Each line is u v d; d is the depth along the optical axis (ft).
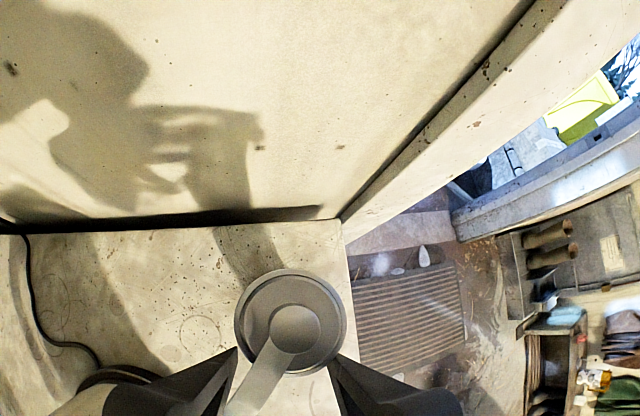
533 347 3.750
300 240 0.829
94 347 0.544
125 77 0.251
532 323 4.124
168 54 0.242
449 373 3.451
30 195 0.445
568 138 6.720
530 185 2.626
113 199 0.617
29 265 0.544
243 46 0.262
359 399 0.228
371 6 0.220
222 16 0.212
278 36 0.256
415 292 3.864
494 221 3.427
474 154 0.515
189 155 0.487
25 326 0.453
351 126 0.471
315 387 0.666
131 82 0.263
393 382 0.236
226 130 0.430
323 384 0.674
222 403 0.252
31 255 0.563
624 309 1.827
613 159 1.271
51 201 0.523
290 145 0.515
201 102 0.346
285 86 0.347
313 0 0.210
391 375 3.307
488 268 4.352
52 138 0.293
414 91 0.376
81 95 0.243
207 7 0.195
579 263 3.269
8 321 0.417
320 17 0.234
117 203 0.651
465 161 0.552
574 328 2.624
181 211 0.813
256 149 0.512
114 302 0.623
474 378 3.465
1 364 0.310
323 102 0.394
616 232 2.307
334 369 0.322
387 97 0.391
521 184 2.827
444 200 4.667
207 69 0.285
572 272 3.444
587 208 3.105
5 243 0.521
